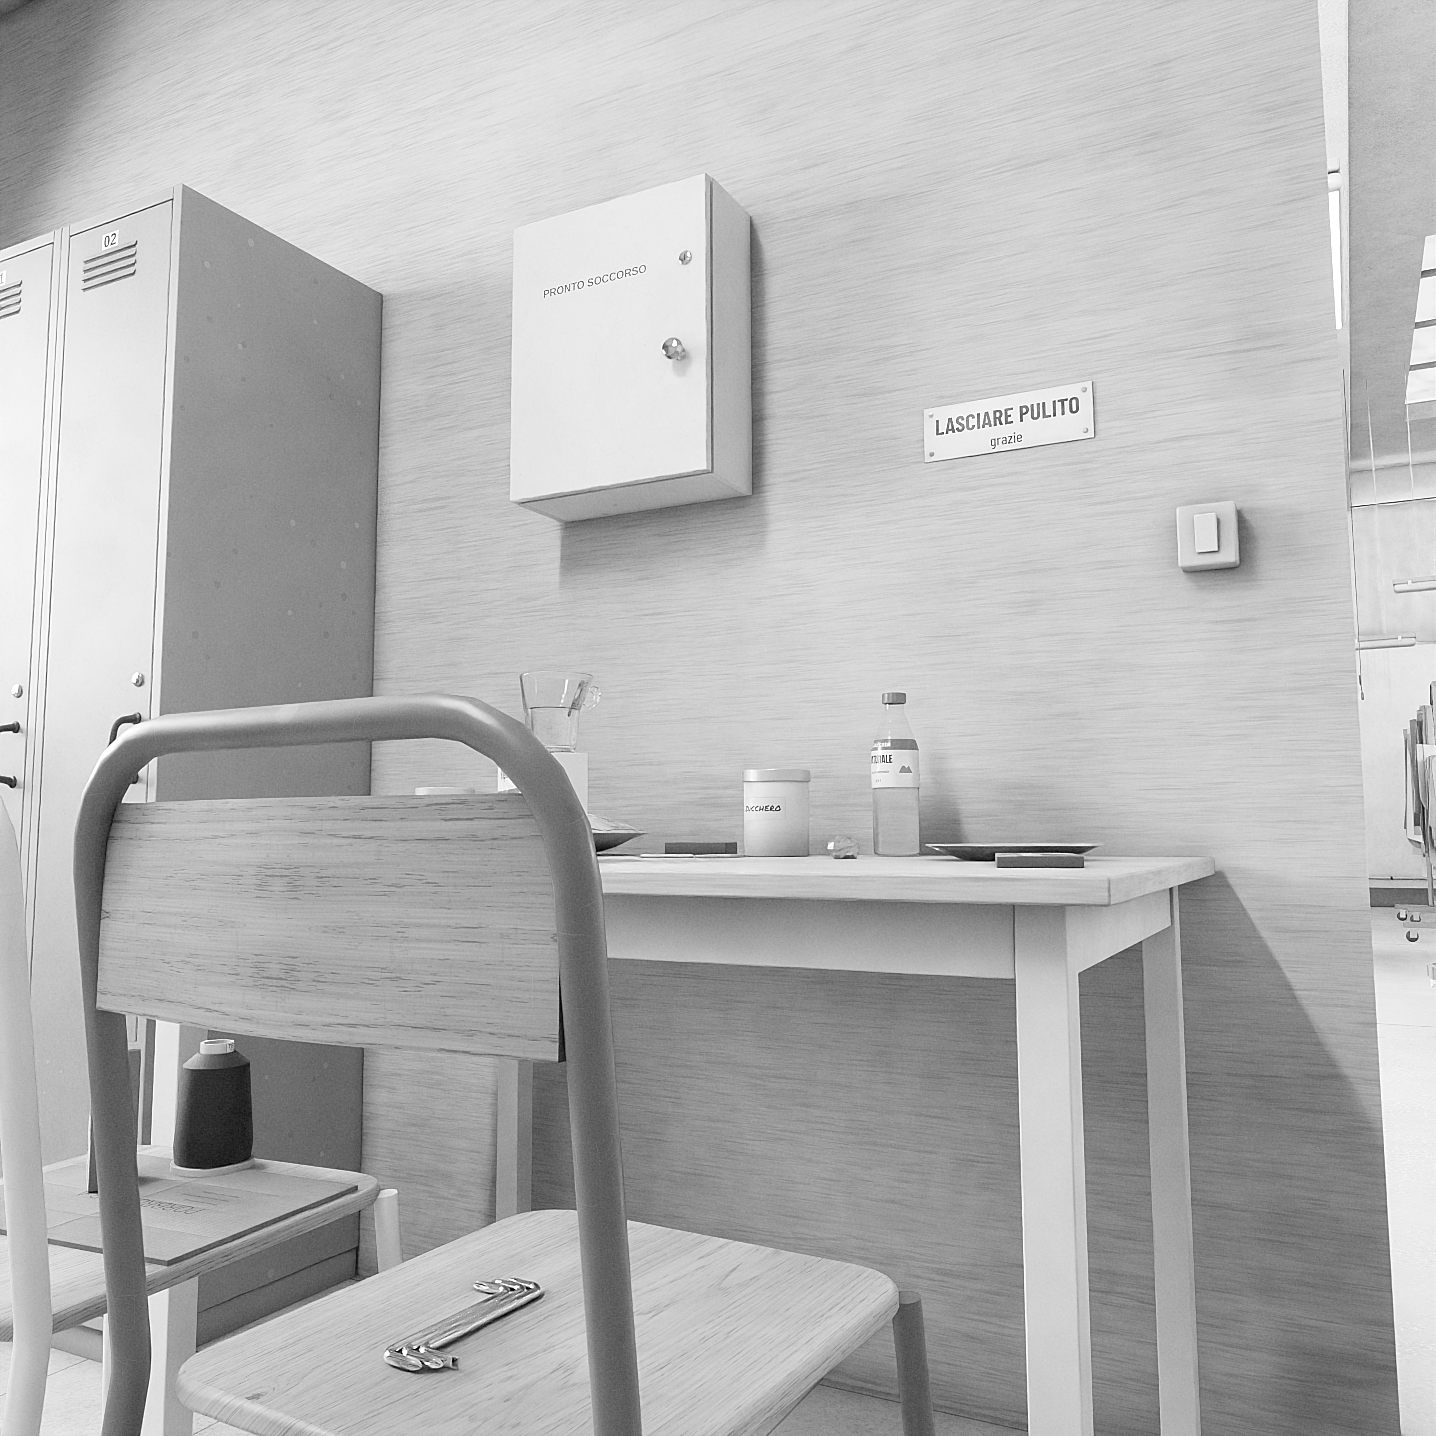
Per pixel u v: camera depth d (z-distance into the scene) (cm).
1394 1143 300.6
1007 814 166.8
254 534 200.6
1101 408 165.7
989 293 174.6
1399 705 1254.3
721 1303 81.8
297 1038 59.6
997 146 176.0
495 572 212.5
